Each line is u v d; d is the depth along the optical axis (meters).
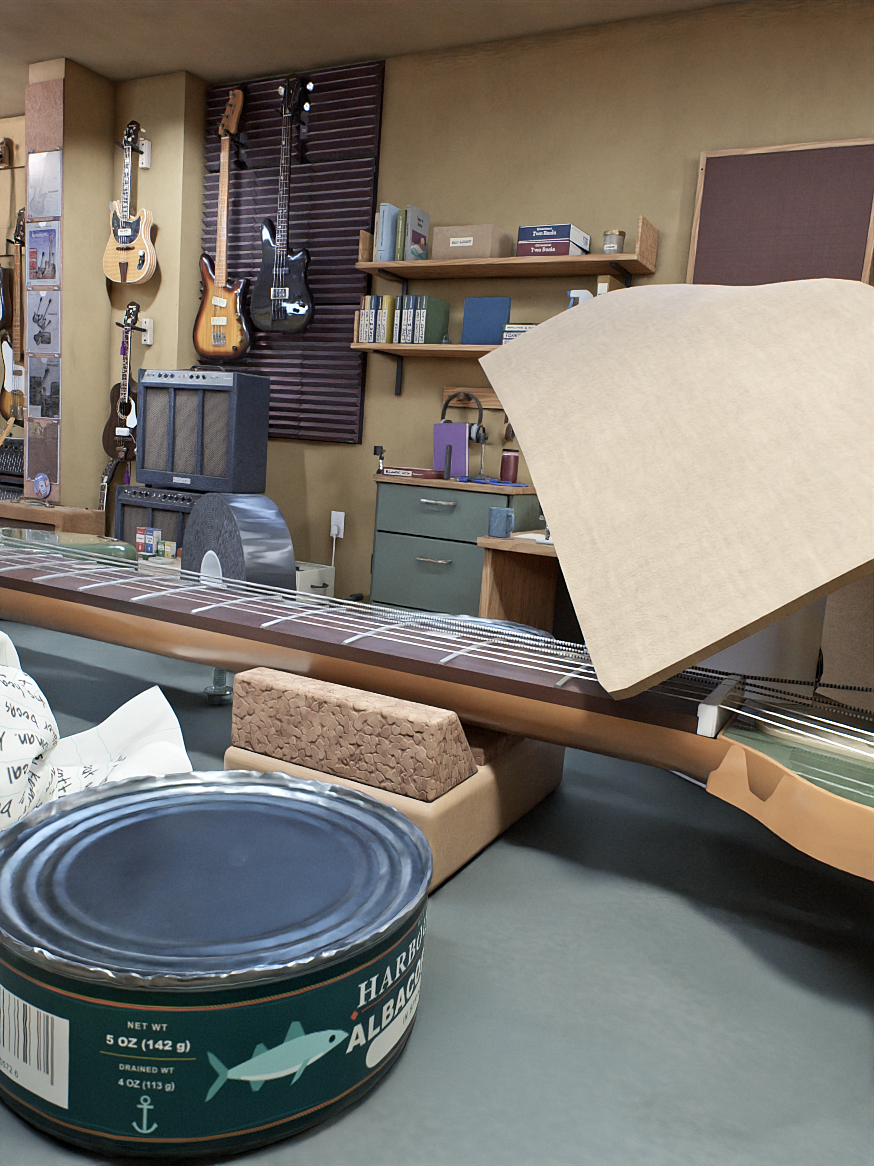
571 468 0.275
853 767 0.203
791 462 0.228
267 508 0.422
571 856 0.258
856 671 0.351
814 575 0.200
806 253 3.004
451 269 3.506
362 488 4.008
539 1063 0.169
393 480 3.378
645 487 0.252
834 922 0.232
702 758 0.215
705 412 0.259
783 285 0.286
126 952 0.142
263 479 3.992
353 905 0.163
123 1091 0.135
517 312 3.572
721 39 3.111
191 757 0.313
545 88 3.426
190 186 4.144
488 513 3.215
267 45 3.700
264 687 0.245
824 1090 0.168
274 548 0.409
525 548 2.836
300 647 0.269
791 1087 0.168
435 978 0.194
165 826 0.190
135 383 4.229
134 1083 0.135
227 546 0.415
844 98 2.950
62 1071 0.137
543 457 0.287
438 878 0.229
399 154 3.752
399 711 0.226
